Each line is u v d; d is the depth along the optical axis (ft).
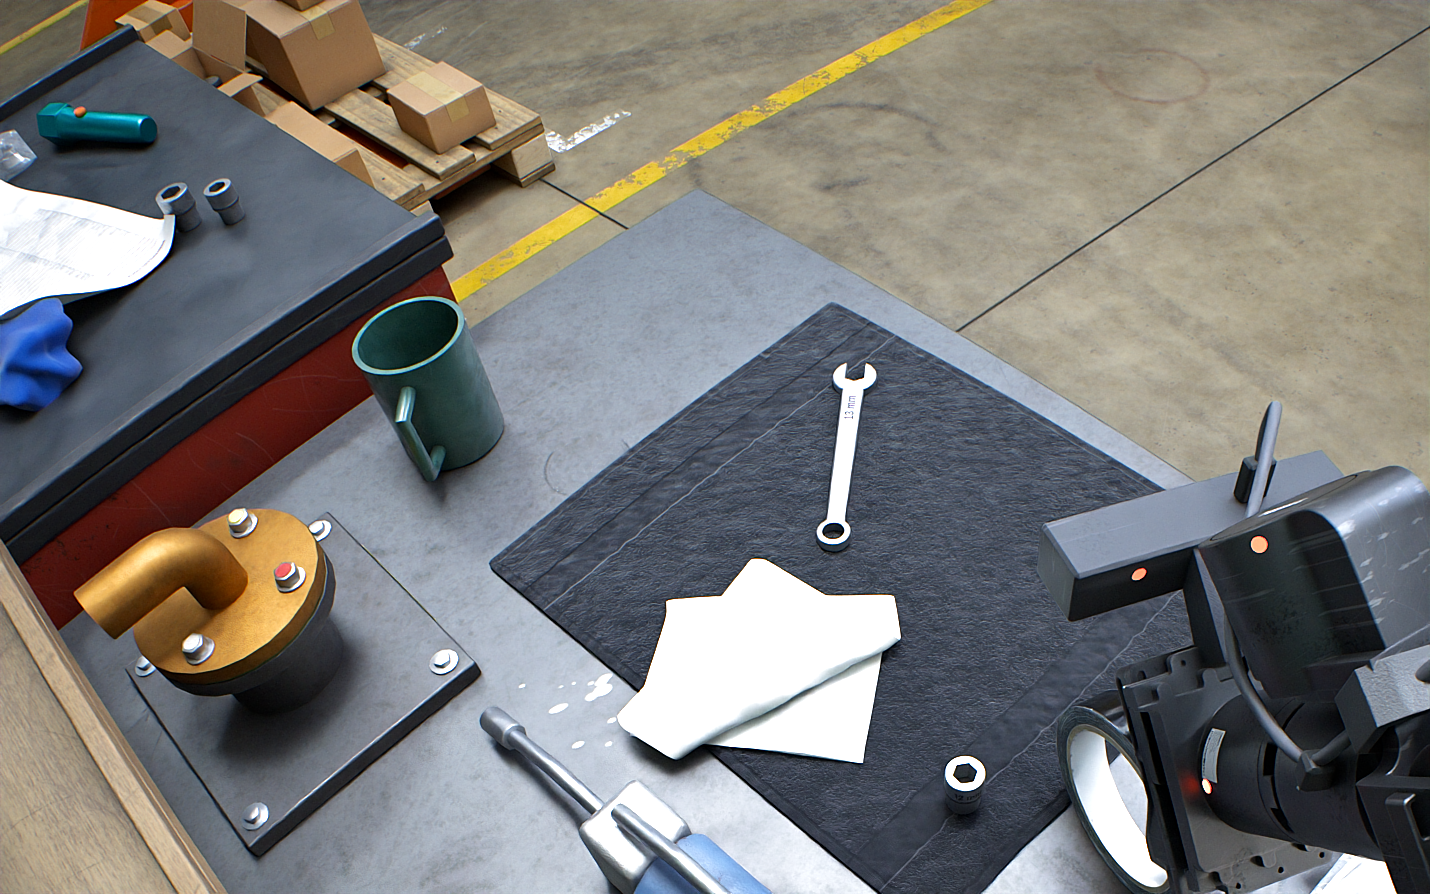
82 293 2.502
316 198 2.675
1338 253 6.780
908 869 1.958
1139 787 2.001
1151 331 6.549
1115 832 1.920
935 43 8.176
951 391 2.419
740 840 2.021
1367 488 0.932
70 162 2.959
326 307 2.459
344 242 2.569
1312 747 1.104
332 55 7.532
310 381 2.581
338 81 7.720
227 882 2.077
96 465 2.304
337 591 2.292
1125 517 1.278
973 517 2.266
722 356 2.548
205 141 2.893
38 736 1.613
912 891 1.941
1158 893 1.790
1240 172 7.202
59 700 1.590
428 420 2.316
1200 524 1.265
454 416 2.335
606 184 7.649
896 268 6.956
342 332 2.550
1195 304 6.632
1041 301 6.725
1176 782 1.361
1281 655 1.036
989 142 7.511
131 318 2.545
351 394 2.693
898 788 2.023
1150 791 1.572
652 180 7.614
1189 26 8.102
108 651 2.354
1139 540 1.258
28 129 3.107
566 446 2.467
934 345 2.508
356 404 2.725
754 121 7.847
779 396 2.457
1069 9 8.307
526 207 7.620
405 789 2.126
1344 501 0.927
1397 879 0.971
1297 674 1.032
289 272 2.541
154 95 3.077
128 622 1.823
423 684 2.168
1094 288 6.748
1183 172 7.230
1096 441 2.348
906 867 1.960
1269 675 1.065
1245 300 6.625
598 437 2.469
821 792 2.033
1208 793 1.346
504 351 2.630
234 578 1.937
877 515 2.287
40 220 2.825
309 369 2.556
